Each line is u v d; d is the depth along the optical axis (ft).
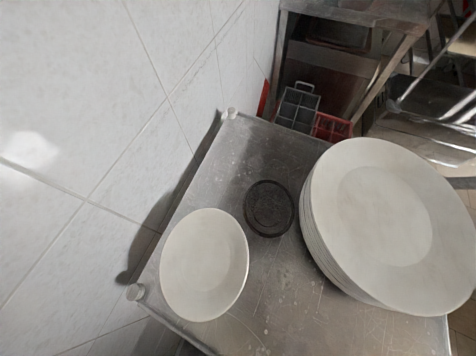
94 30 0.618
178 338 2.884
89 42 0.615
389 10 2.307
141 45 0.797
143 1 0.747
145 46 0.818
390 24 2.276
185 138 1.354
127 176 0.940
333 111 3.822
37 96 0.534
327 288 1.030
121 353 1.401
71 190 0.703
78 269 0.832
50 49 0.530
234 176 1.363
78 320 0.919
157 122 1.028
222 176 1.366
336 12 2.408
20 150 0.534
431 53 5.037
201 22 1.130
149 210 1.199
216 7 1.230
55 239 0.702
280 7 2.630
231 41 1.581
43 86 0.540
